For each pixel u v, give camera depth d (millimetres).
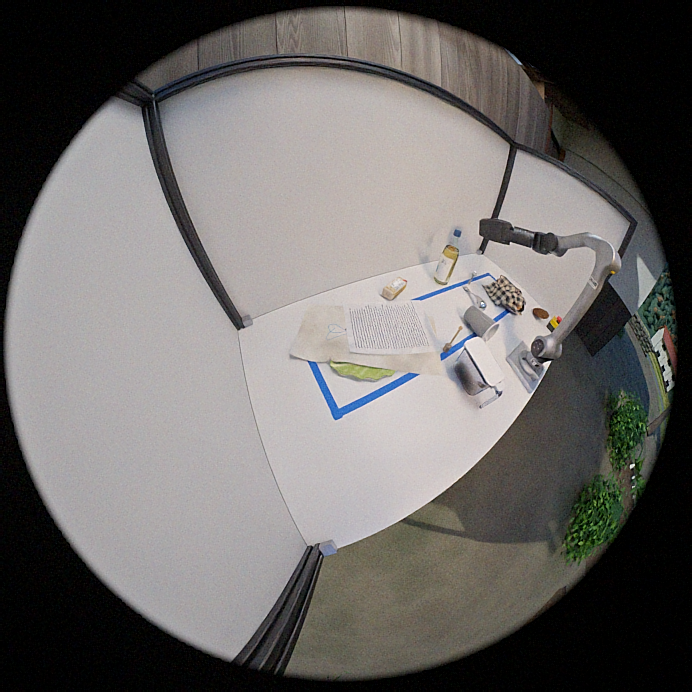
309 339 554
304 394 461
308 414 432
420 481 328
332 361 496
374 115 239
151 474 82
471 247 830
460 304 626
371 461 365
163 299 200
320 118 224
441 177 444
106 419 61
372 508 302
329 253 558
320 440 396
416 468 346
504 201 568
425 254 739
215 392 287
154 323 169
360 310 613
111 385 79
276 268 517
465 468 328
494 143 311
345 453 378
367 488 330
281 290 586
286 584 112
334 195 411
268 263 492
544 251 330
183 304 263
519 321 576
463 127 267
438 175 436
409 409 427
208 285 418
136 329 131
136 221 126
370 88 164
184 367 217
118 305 104
